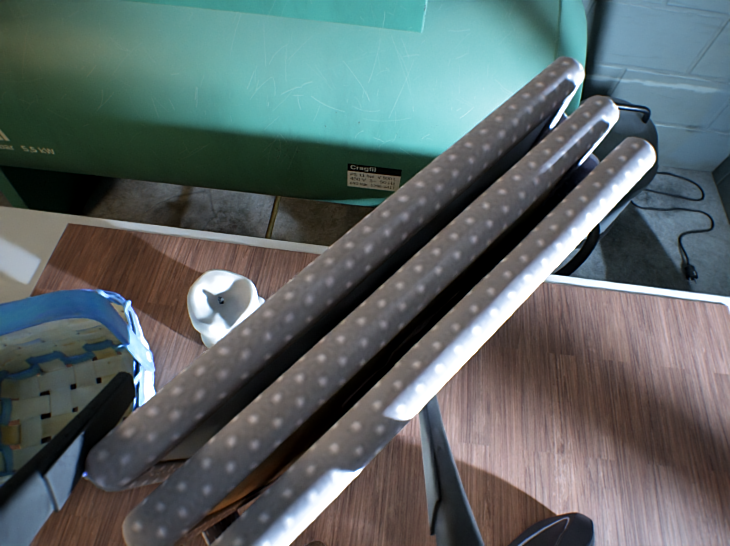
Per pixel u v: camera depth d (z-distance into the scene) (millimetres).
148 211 1538
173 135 899
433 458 110
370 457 114
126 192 1571
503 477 460
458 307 129
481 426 484
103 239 566
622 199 1285
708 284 1532
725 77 1425
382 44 795
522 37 791
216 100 844
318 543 422
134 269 548
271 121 861
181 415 114
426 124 846
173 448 121
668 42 1348
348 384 149
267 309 124
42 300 276
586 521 411
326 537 426
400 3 750
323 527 430
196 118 868
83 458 110
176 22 793
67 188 1474
